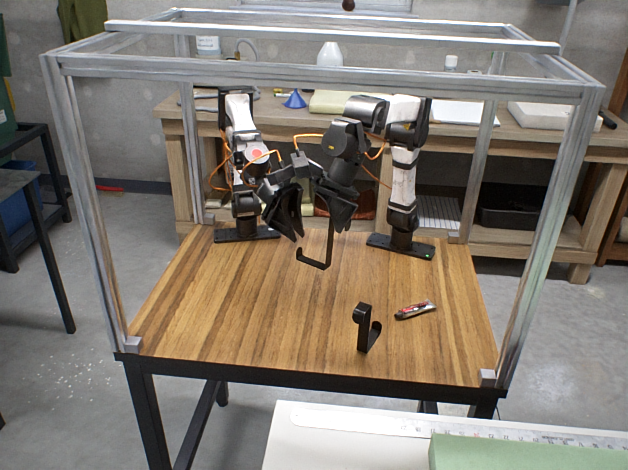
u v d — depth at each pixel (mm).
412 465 812
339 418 885
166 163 3411
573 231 2798
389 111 1064
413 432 864
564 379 2160
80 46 824
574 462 769
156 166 3429
